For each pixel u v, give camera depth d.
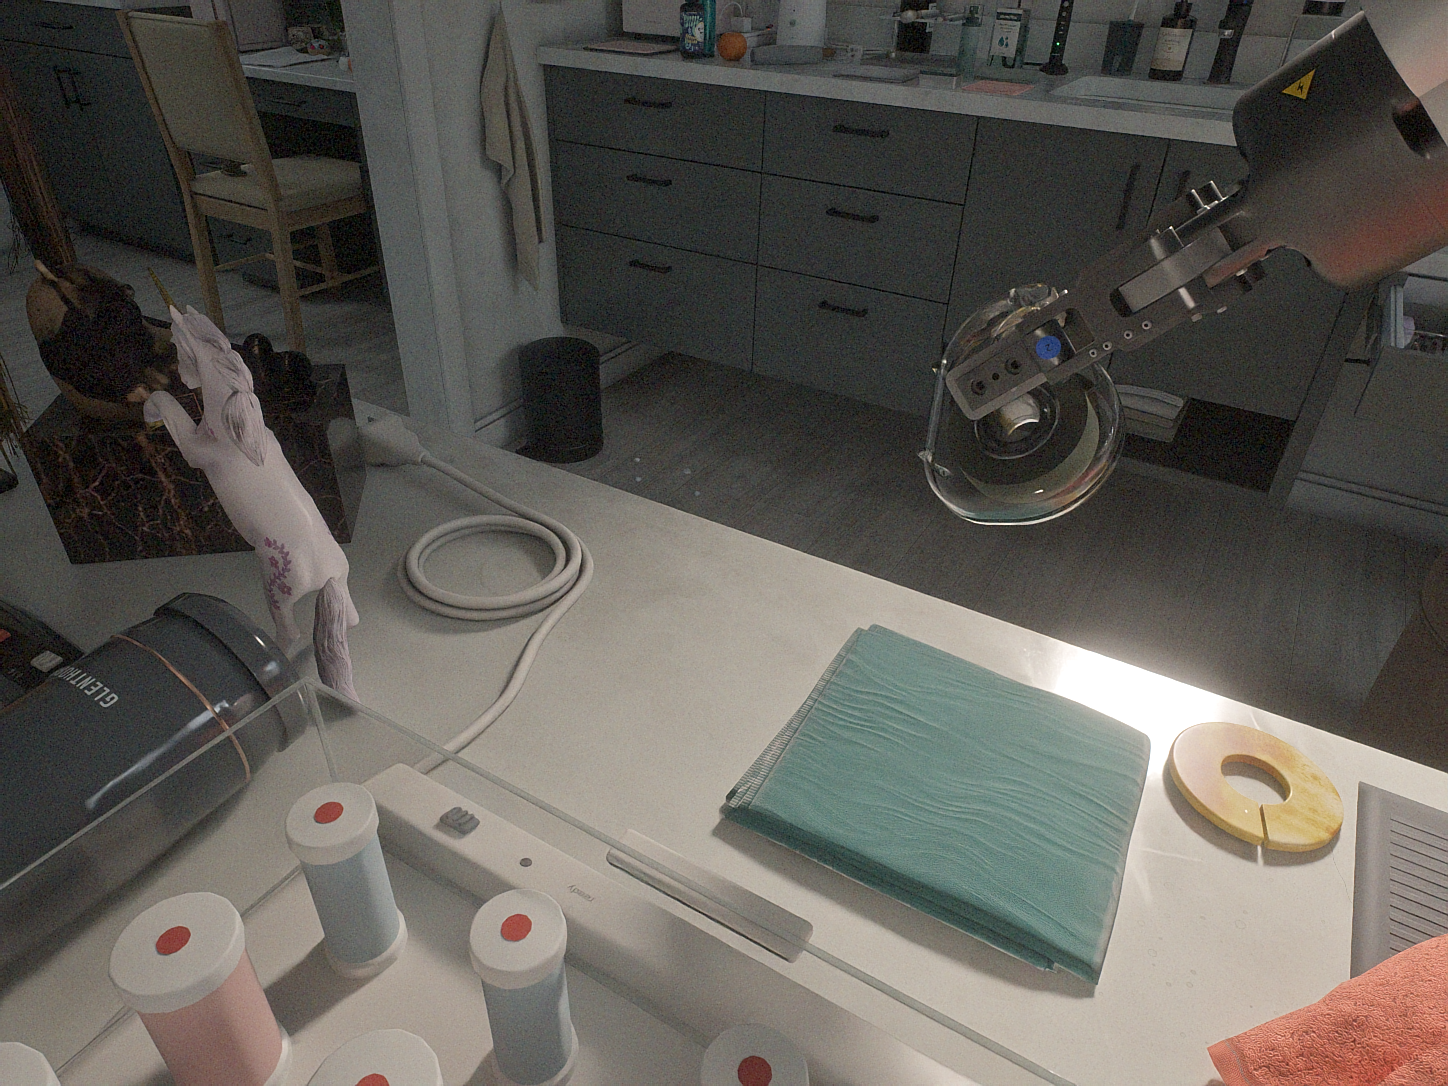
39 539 0.554
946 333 2.006
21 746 0.318
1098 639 1.881
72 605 0.503
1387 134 0.265
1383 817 0.404
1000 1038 0.321
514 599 0.499
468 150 2.096
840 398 2.795
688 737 0.435
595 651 0.484
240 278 3.536
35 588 0.515
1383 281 2.031
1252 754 0.427
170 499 0.522
